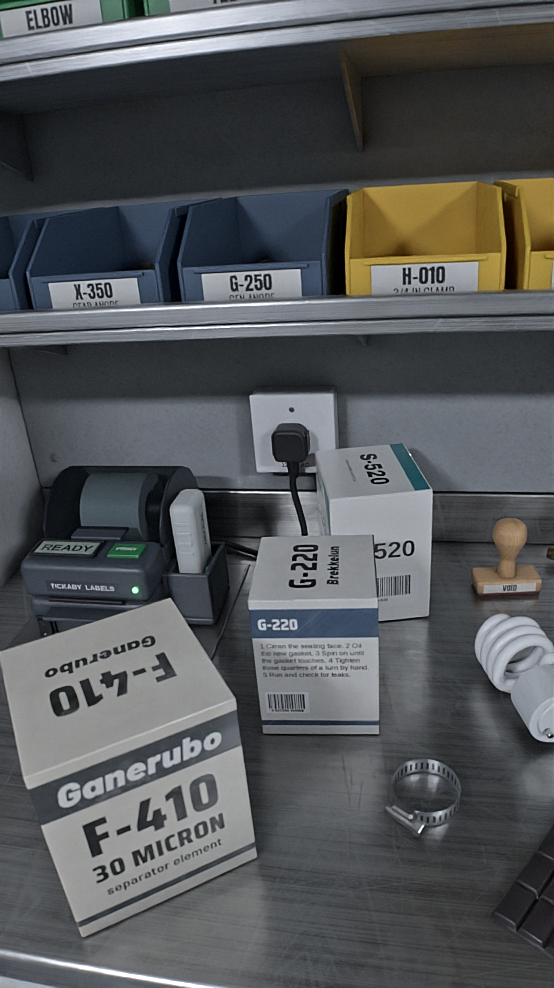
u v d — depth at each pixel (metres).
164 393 0.735
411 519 0.590
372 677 0.486
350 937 0.375
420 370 0.676
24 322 0.502
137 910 0.394
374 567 0.491
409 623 0.630
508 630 0.524
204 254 0.534
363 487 0.593
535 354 0.649
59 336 0.502
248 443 0.744
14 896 0.410
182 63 0.427
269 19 0.390
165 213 0.644
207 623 0.641
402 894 0.396
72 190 0.656
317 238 0.631
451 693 0.544
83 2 0.415
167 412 0.744
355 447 0.676
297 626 0.472
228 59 0.427
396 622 0.633
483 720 0.515
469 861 0.411
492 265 0.445
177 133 0.617
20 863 0.430
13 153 0.621
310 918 0.387
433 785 0.465
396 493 0.579
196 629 0.641
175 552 0.658
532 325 0.441
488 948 0.363
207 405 0.732
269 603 0.465
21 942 0.383
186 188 0.638
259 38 0.395
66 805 0.342
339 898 0.396
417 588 0.621
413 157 0.593
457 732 0.507
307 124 0.596
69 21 0.421
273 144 0.608
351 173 0.608
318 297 0.460
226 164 0.622
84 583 0.600
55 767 0.331
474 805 0.448
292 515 0.774
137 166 0.636
